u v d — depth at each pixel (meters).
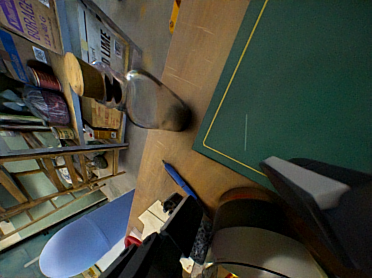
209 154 0.100
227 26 0.077
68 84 0.609
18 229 1.285
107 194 2.357
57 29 0.476
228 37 0.079
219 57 0.086
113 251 1.362
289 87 0.060
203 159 0.129
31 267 1.267
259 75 0.064
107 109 0.891
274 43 0.056
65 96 0.680
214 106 0.083
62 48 0.514
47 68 0.619
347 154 0.058
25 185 1.831
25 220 1.506
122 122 1.057
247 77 0.067
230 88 0.074
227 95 0.076
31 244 1.411
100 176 2.160
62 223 1.743
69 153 0.823
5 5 0.363
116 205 0.988
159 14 0.660
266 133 0.074
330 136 0.059
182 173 0.153
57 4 0.430
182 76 0.105
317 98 0.056
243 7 0.070
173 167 0.157
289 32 0.052
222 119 0.084
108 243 0.804
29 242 1.416
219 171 0.125
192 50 0.093
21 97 1.456
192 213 0.068
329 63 0.050
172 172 0.150
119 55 0.736
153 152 0.165
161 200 0.203
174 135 0.136
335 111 0.055
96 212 0.877
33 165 2.002
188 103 0.113
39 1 0.404
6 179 0.633
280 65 0.058
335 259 0.100
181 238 0.051
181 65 0.102
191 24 0.086
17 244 1.334
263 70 0.062
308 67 0.054
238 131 0.081
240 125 0.079
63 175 2.001
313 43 0.050
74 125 0.774
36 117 1.652
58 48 0.510
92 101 0.769
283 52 0.056
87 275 1.387
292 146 0.069
